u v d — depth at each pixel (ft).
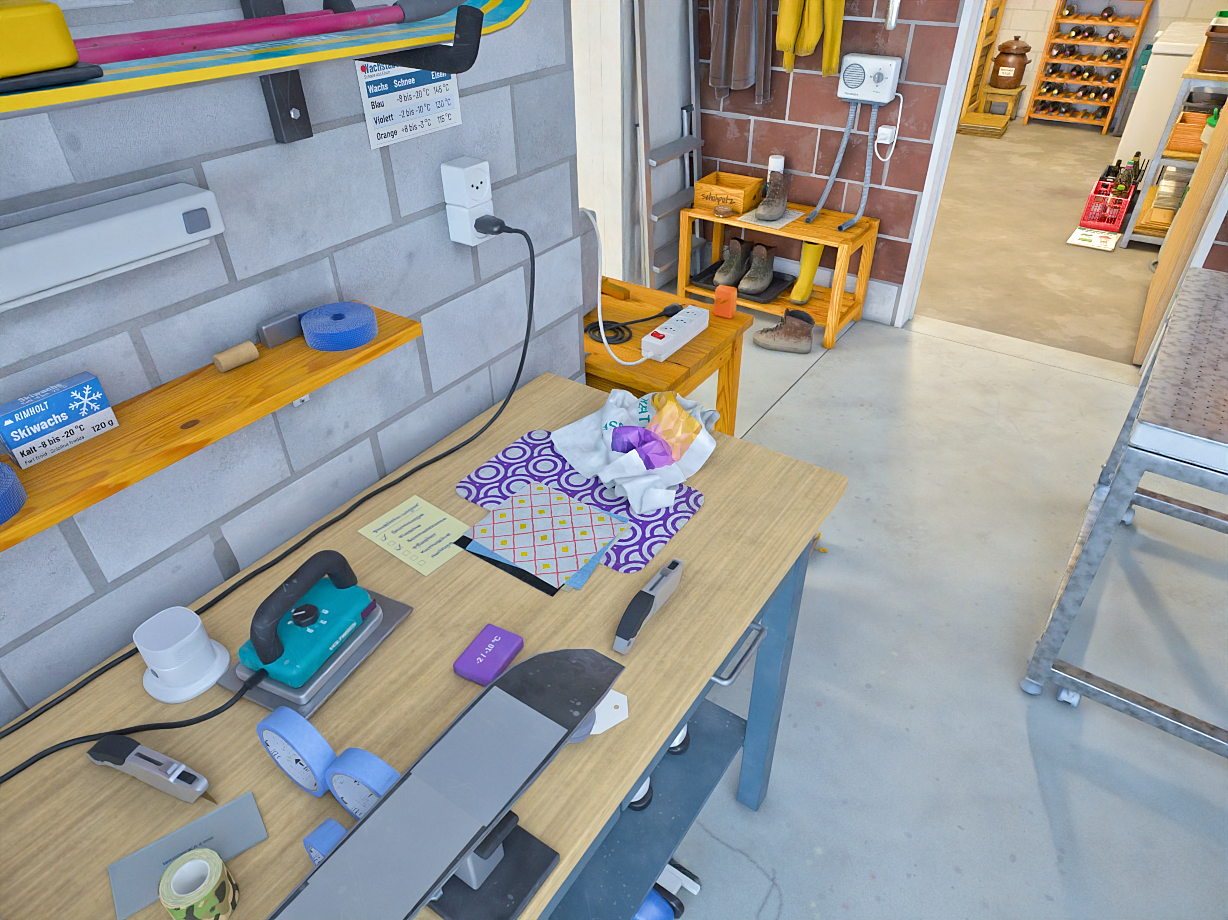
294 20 2.516
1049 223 15.142
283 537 3.695
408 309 3.878
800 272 11.474
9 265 2.284
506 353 4.635
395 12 2.787
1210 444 4.669
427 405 4.215
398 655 3.078
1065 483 8.544
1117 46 19.469
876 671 6.505
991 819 5.471
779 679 4.689
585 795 2.597
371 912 1.943
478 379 4.496
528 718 2.393
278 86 2.904
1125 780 5.707
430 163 3.694
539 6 3.949
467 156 3.872
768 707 4.867
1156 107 15.578
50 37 1.688
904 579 7.369
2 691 2.859
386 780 2.333
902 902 5.027
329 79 3.135
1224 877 5.152
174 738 2.784
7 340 2.512
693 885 4.981
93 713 2.872
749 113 11.303
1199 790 5.643
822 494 3.881
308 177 3.197
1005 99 21.097
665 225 12.261
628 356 5.457
